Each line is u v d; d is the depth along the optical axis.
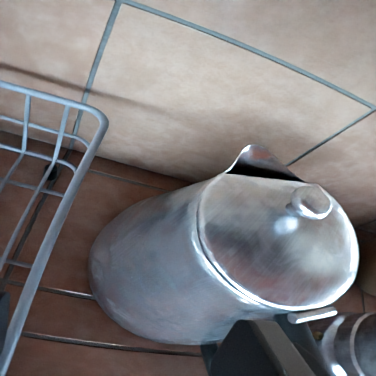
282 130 0.257
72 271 0.252
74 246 0.265
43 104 0.253
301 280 0.148
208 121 0.257
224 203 0.158
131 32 0.181
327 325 0.266
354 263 0.174
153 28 0.177
